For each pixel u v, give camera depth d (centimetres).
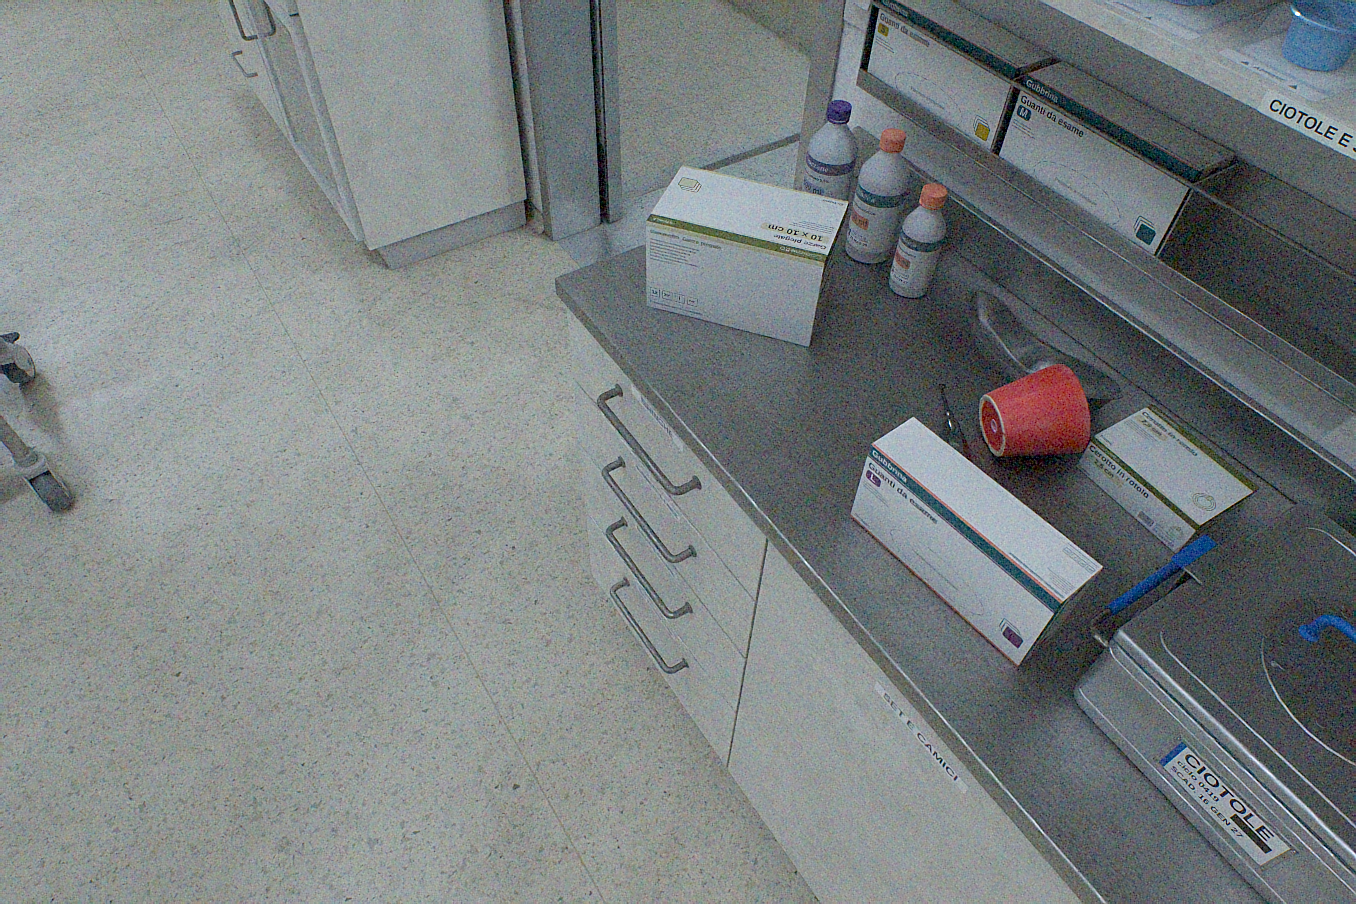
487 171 261.6
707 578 129.0
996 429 105.4
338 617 192.4
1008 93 108.2
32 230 274.8
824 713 113.3
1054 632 91.5
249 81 305.3
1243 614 79.9
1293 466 103.3
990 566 86.0
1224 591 81.4
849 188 133.3
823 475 105.5
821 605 101.0
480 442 225.5
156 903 155.3
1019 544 84.6
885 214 124.8
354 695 181.1
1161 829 80.3
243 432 225.1
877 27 121.3
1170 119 99.3
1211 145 96.0
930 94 118.4
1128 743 83.0
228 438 223.7
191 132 313.1
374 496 213.5
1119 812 81.1
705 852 163.7
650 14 384.6
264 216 283.2
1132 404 114.8
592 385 136.5
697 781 172.1
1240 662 76.8
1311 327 96.3
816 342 120.4
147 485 213.4
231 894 156.6
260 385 235.8
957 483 89.1
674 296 121.1
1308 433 101.9
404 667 185.4
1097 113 99.6
